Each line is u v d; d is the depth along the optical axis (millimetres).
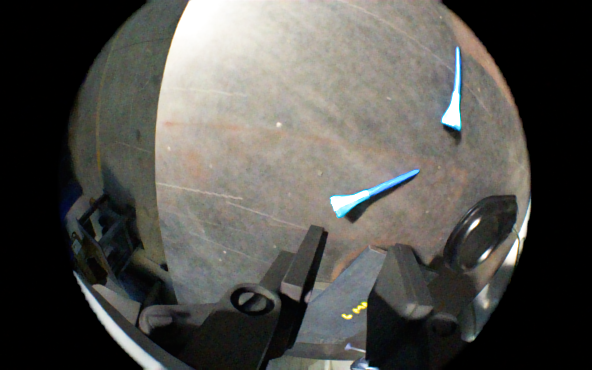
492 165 152
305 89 153
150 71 940
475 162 156
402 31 117
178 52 142
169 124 176
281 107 161
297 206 201
